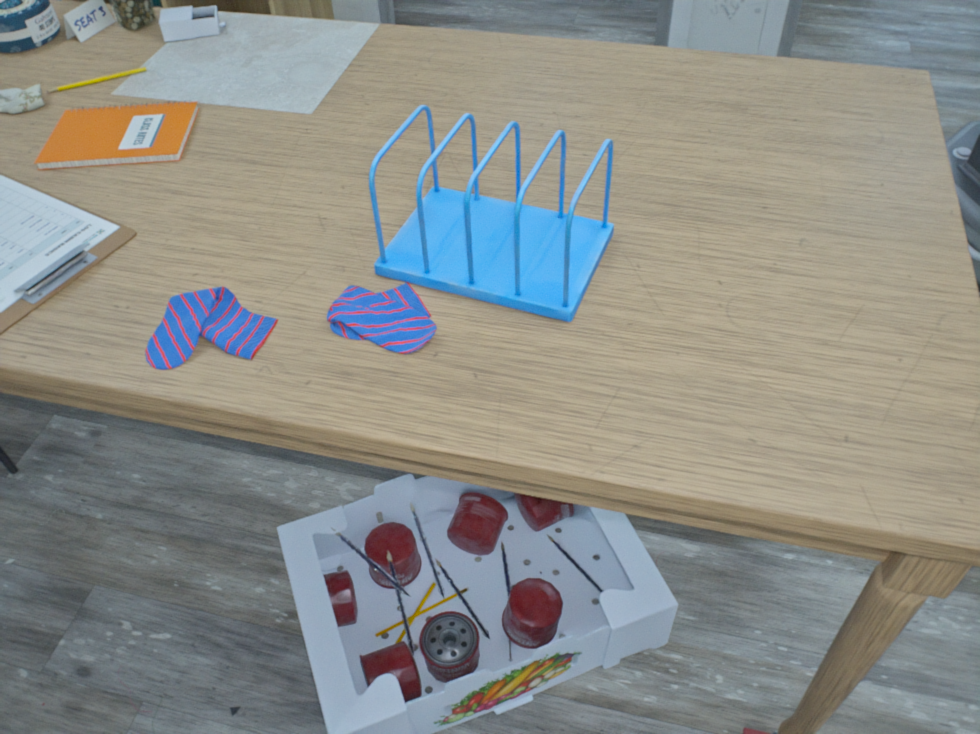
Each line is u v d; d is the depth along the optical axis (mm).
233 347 919
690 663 1436
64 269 1018
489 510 1546
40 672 1464
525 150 1180
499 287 955
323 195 1123
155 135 1223
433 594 1533
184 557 1615
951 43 2942
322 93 1313
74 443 1821
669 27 2643
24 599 1564
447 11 3253
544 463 804
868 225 1038
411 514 1596
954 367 870
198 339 940
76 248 1030
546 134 1207
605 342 913
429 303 967
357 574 1566
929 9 3134
